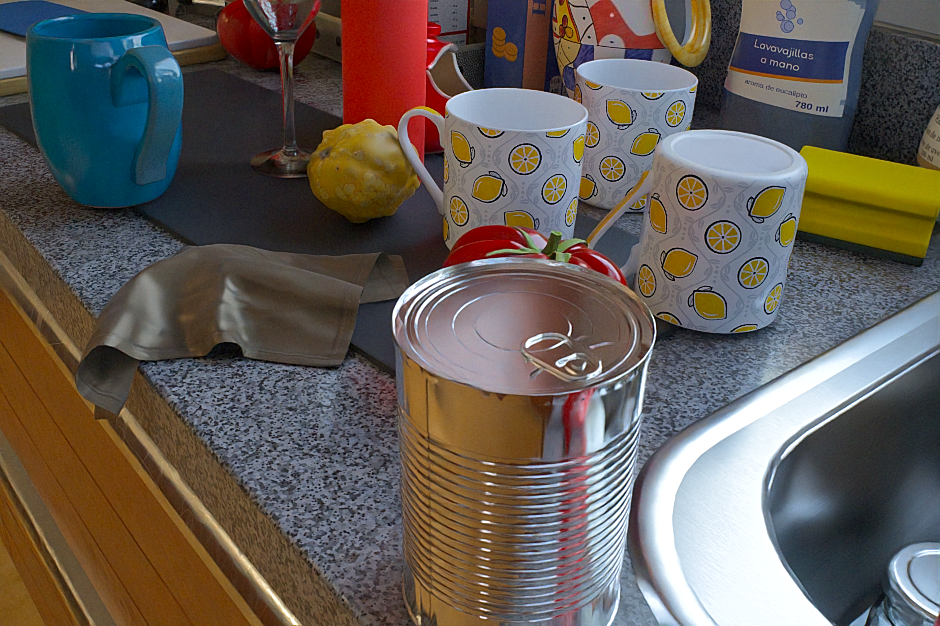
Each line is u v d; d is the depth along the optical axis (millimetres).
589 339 265
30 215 586
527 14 771
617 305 281
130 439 501
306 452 390
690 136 498
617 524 283
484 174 507
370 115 603
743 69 705
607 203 626
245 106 786
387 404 423
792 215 463
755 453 398
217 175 646
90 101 541
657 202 476
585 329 270
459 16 846
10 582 1444
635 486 377
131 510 628
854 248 587
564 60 744
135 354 440
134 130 558
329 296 467
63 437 749
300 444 394
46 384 742
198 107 779
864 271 566
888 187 569
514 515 260
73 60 532
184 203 601
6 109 756
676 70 639
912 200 558
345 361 453
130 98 548
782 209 455
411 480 278
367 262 510
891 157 732
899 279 558
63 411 718
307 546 342
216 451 389
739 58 707
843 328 502
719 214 453
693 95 605
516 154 497
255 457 385
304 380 437
